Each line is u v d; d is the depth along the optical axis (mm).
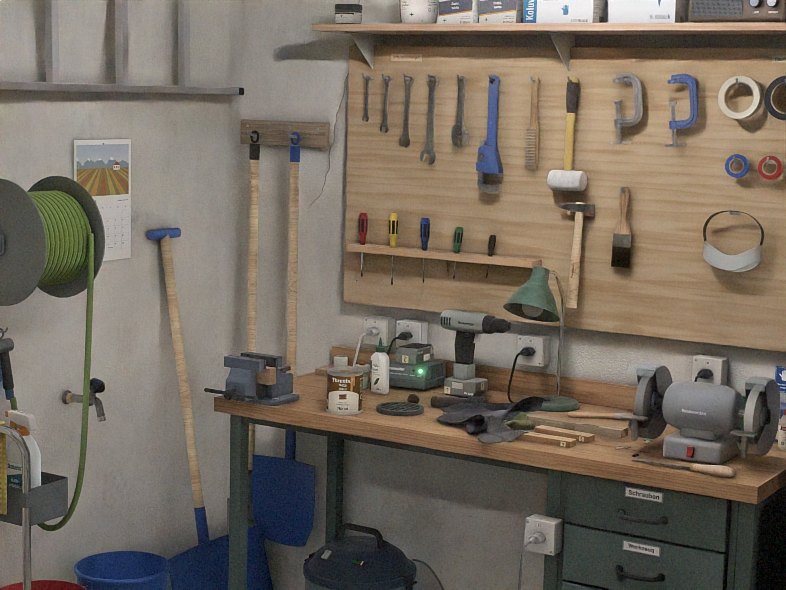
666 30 3799
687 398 3609
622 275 4152
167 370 4703
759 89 3844
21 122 4074
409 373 4392
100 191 4354
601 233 4173
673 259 4066
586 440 3784
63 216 3840
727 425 3570
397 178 4514
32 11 4071
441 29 4148
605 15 4145
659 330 4109
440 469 4584
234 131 4866
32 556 4263
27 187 4121
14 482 3812
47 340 4238
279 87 4764
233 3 4807
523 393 4373
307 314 4800
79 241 3866
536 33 4166
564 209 4226
